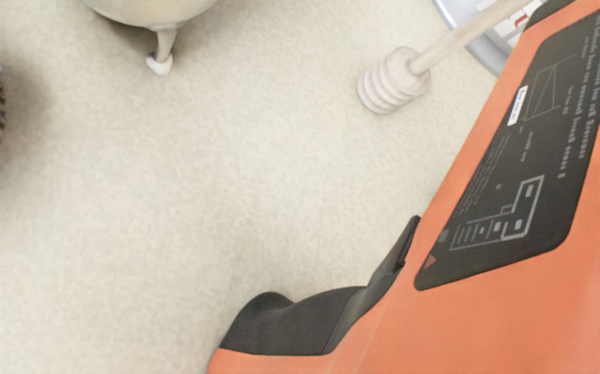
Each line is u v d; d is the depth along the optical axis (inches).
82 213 6.25
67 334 5.83
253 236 7.22
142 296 6.36
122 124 6.73
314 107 8.14
